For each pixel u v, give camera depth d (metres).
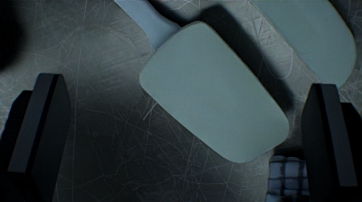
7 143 0.124
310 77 0.253
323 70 0.237
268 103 0.251
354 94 0.249
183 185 0.321
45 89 0.132
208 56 0.250
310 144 0.135
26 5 0.292
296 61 0.251
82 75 0.304
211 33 0.240
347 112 0.131
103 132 0.322
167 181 0.325
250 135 0.267
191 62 0.256
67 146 0.341
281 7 0.226
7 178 0.111
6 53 0.317
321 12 0.223
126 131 0.315
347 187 0.111
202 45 0.247
